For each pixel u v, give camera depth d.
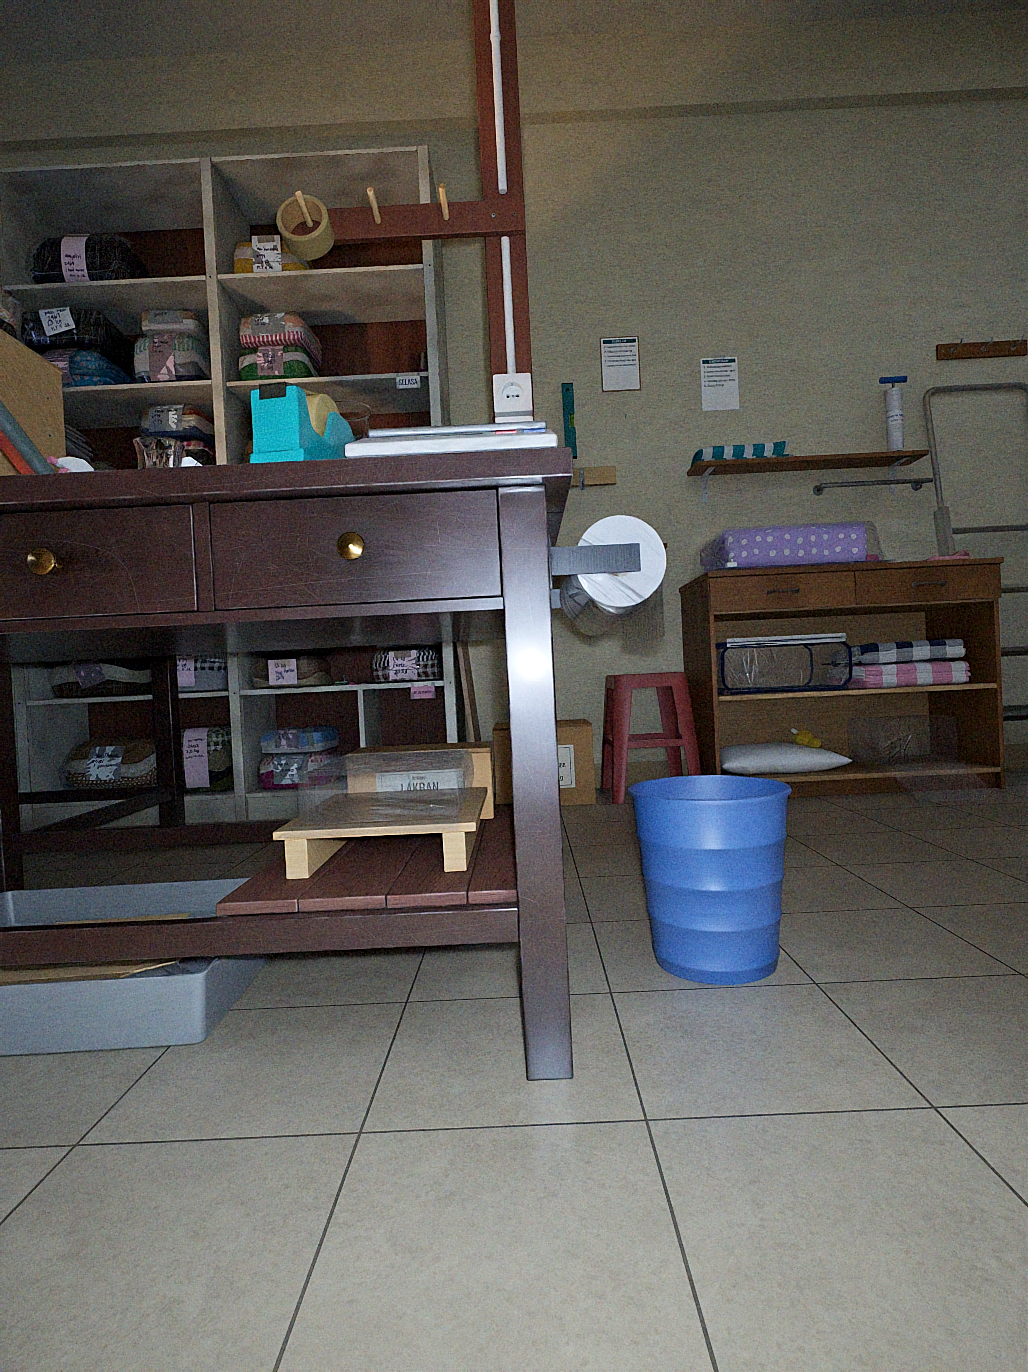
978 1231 0.580
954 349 2.859
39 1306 0.551
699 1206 0.621
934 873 1.545
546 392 2.899
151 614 0.824
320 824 0.978
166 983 0.936
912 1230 0.584
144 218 2.800
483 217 1.356
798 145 2.877
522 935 0.822
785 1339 0.495
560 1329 0.511
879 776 2.474
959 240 2.879
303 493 0.805
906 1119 0.725
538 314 2.894
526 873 0.821
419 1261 0.577
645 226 2.886
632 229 2.886
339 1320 0.527
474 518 0.819
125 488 0.787
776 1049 0.869
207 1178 0.687
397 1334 0.513
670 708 2.852
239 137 2.875
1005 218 2.877
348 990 1.096
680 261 2.887
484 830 1.189
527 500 0.814
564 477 0.791
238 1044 0.945
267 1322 0.528
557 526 1.050
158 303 2.661
